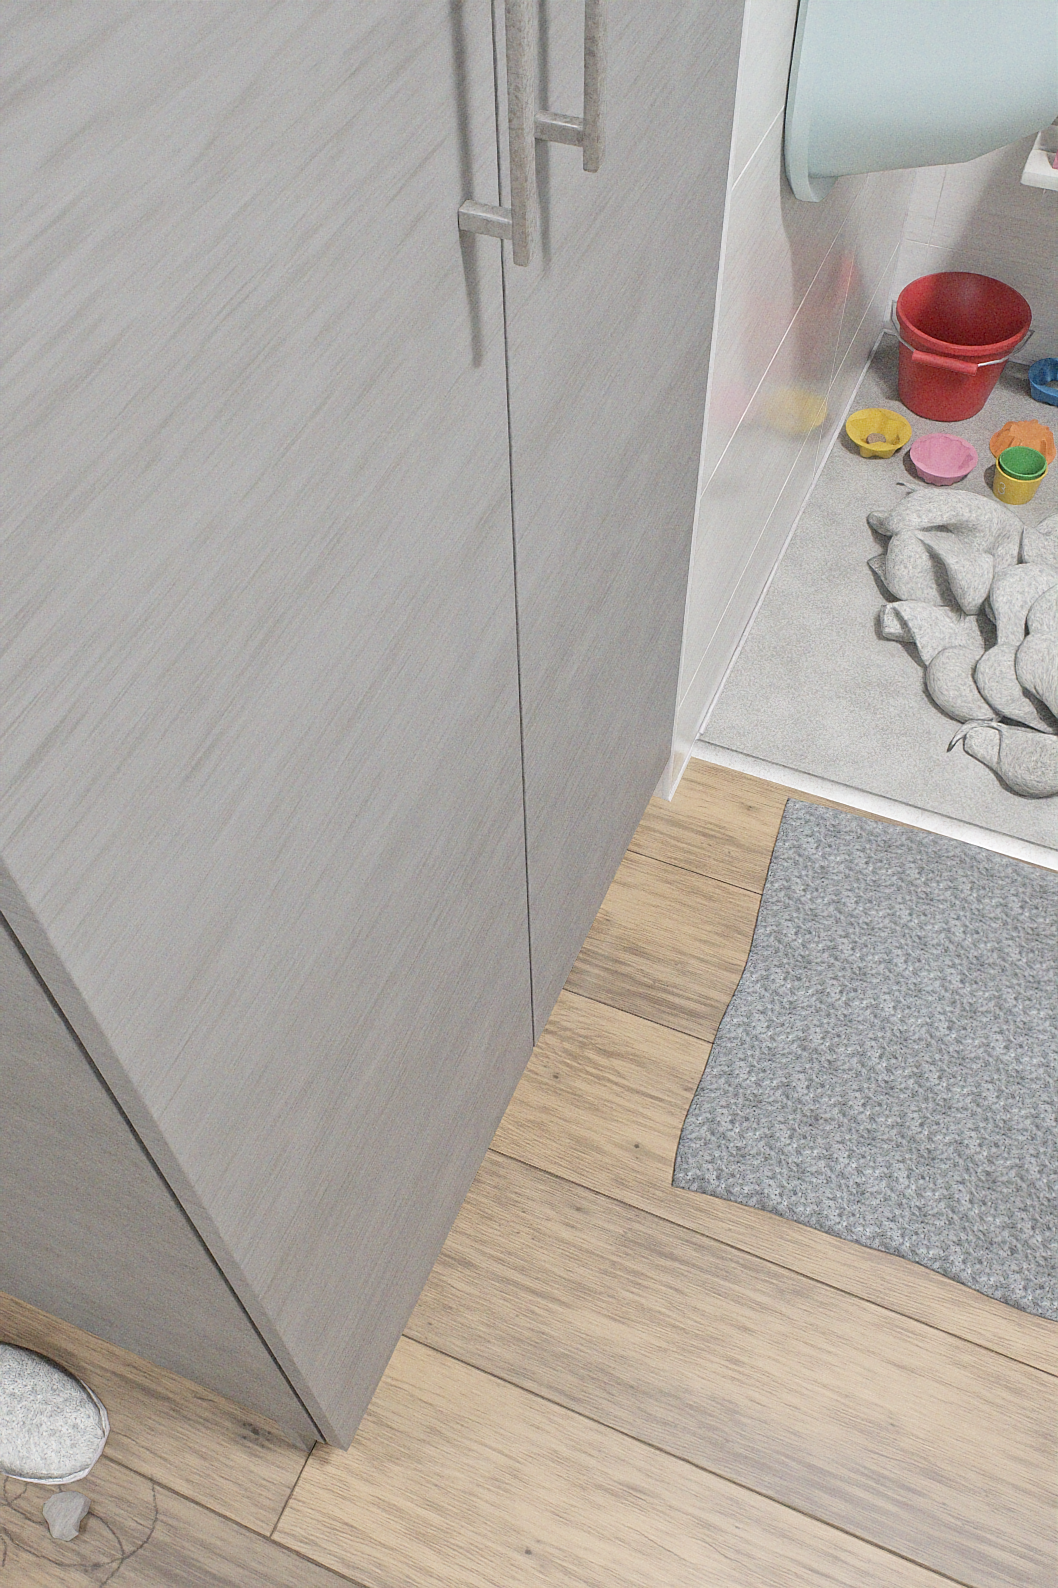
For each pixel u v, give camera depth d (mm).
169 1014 592
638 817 1509
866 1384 1263
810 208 1355
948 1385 1262
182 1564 1189
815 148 1174
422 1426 1250
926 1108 1415
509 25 537
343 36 483
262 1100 725
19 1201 879
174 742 525
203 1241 766
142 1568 1187
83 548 435
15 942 505
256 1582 1179
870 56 1086
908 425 2010
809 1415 1249
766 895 1571
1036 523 1929
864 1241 1336
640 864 1606
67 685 449
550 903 1228
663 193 889
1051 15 1049
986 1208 1352
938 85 1095
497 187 645
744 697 1752
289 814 644
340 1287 976
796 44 1080
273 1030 709
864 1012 1481
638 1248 1342
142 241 415
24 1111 690
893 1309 1302
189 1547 1196
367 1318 1076
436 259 608
